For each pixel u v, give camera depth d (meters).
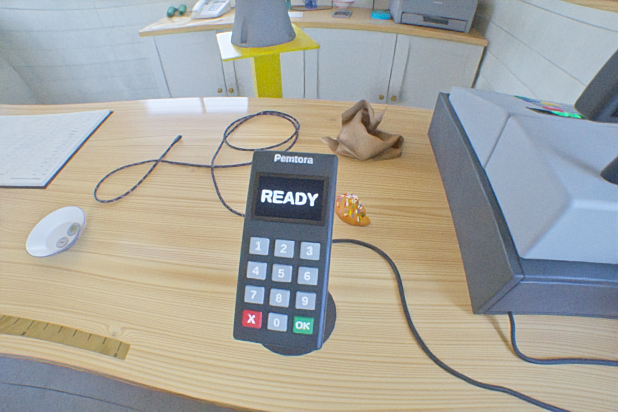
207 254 0.417
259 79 1.062
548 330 0.326
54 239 0.418
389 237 0.437
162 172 0.540
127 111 0.718
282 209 0.256
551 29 0.908
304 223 0.253
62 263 0.396
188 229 0.447
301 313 0.241
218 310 0.359
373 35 1.425
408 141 0.602
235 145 0.592
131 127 0.659
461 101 0.454
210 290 0.378
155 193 0.501
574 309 0.316
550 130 0.286
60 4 1.774
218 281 0.388
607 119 0.179
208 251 0.420
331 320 0.346
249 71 1.667
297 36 0.995
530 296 0.297
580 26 0.794
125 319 0.343
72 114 0.704
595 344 0.312
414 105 1.713
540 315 0.341
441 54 1.449
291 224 0.255
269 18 0.866
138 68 2.137
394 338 0.334
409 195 0.496
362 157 0.555
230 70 1.661
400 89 1.641
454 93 0.484
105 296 0.363
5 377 1.039
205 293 0.375
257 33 0.885
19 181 0.512
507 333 0.328
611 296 0.281
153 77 2.198
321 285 0.244
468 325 0.340
